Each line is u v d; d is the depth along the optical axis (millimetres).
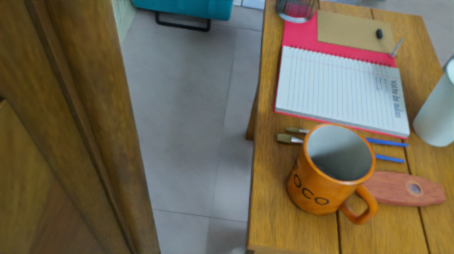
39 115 261
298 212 436
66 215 340
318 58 595
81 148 336
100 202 422
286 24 659
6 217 255
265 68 585
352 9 716
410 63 632
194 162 984
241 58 1262
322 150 446
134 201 463
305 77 564
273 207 436
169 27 1324
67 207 337
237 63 1244
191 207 904
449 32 1494
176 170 964
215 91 1153
